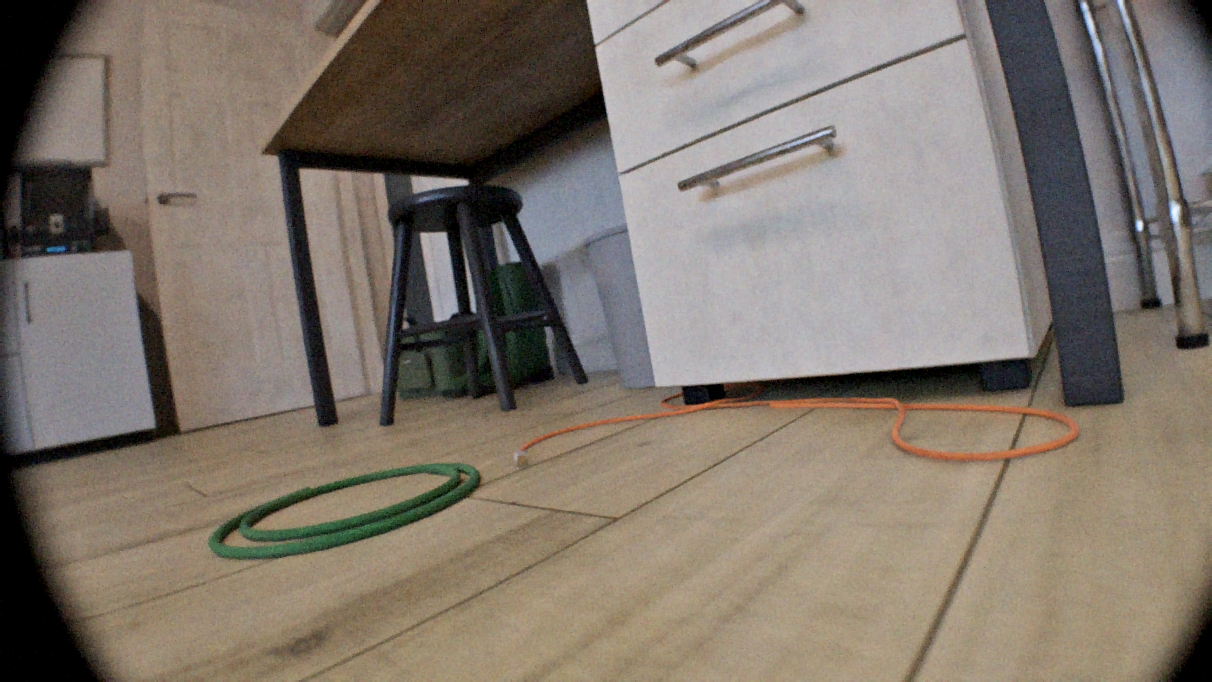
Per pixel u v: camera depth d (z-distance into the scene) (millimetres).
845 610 193
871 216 499
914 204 473
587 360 1668
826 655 170
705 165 606
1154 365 437
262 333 2430
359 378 2754
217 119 2367
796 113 532
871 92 484
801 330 556
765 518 296
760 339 587
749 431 510
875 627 179
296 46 2686
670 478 404
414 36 1005
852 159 503
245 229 2423
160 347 2260
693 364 647
